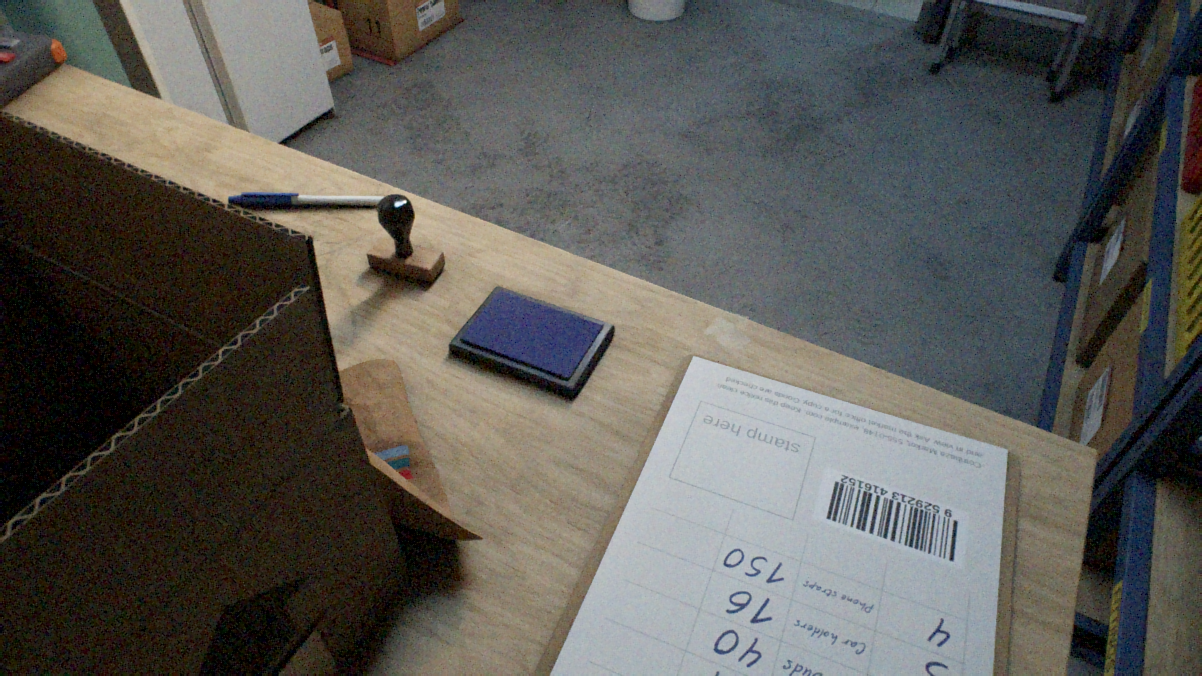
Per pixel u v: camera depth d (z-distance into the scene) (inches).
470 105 97.50
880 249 79.29
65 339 18.05
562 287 24.00
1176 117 56.31
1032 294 74.96
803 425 20.25
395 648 16.33
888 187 86.66
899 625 16.62
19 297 16.77
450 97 98.77
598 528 18.32
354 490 13.98
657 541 17.90
